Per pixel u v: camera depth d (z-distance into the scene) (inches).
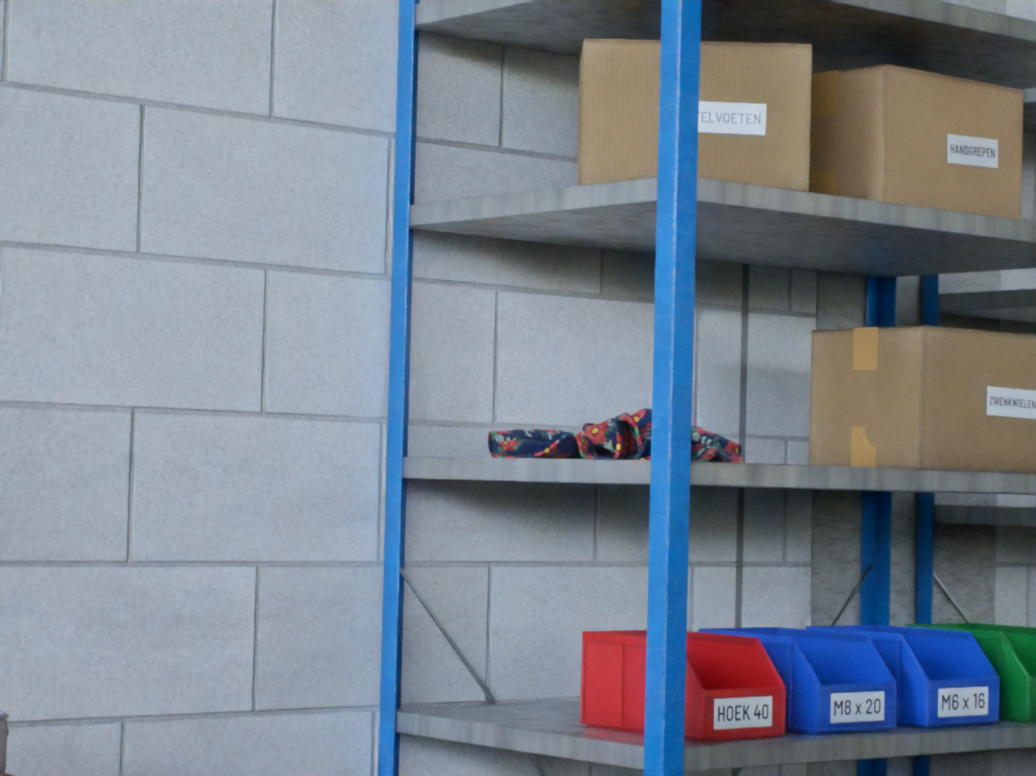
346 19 139.14
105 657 129.13
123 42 130.25
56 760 127.29
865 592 163.97
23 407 126.37
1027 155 175.54
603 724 130.86
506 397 145.95
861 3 131.49
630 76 131.27
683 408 122.97
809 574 161.47
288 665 136.19
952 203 140.30
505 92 146.18
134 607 130.23
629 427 137.30
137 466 130.45
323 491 137.77
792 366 160.74
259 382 135.24
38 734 126.68
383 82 140.68
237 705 134.11
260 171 135.45
